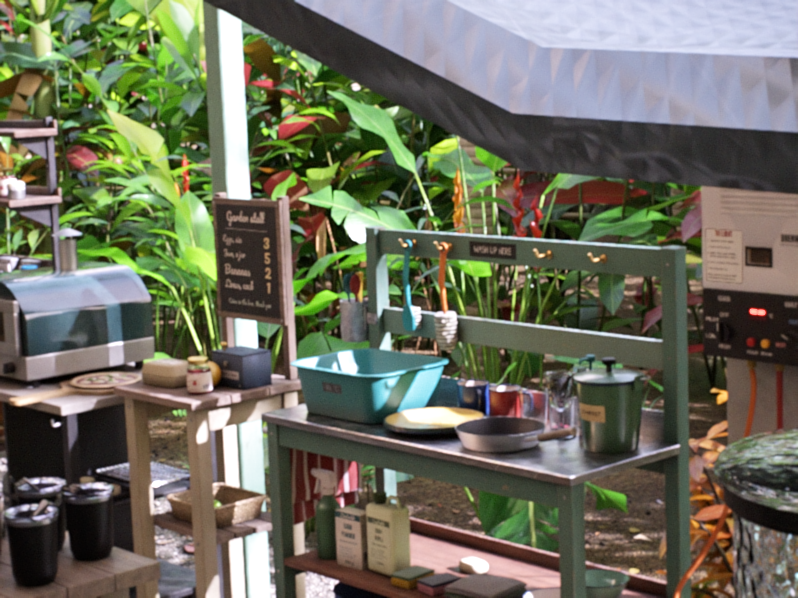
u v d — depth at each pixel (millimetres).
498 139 81
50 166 5973
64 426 5097
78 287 5491
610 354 4150
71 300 5438
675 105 74
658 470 4074
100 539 3432
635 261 4048
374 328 4762
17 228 12643
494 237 4388
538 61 79
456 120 82
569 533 3770
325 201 8019
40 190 6061
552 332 4285
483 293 9861
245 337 5427
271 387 5015
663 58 76
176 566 5695
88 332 5460
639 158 77
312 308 7956
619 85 76
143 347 5610
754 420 3909
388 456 4206
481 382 4453
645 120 75
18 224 12198
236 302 5243
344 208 8026
